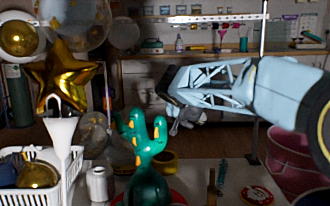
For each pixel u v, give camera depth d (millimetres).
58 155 470
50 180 761
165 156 993
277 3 3390
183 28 3381
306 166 1139
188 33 3515
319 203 1043
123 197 719
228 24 3351
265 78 343
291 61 349
